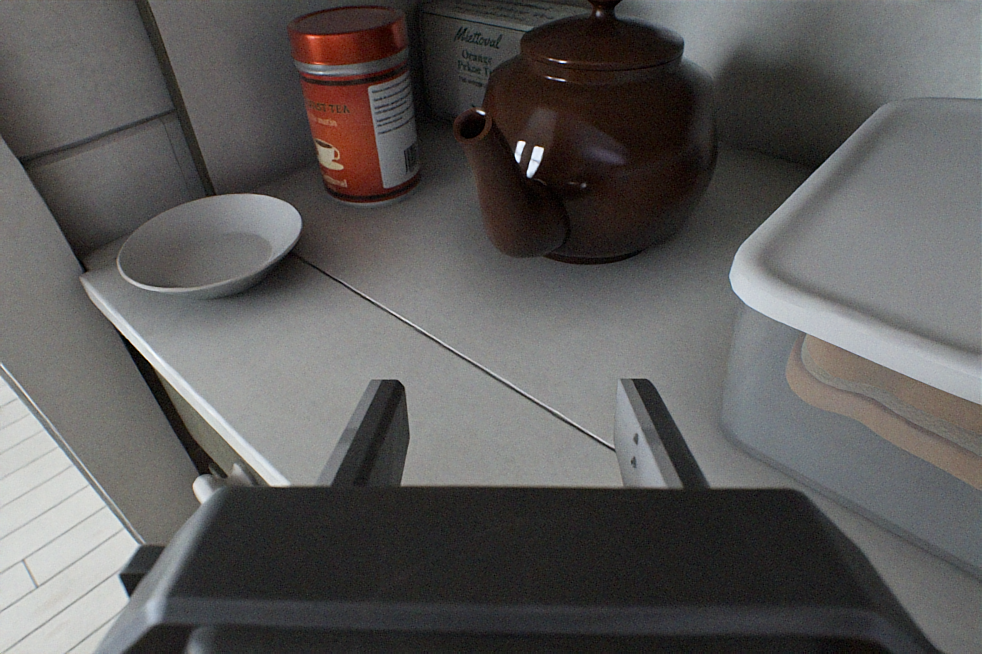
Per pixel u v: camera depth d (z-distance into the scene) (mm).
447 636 72
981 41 355
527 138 304
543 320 322
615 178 297
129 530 523
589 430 263
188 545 83
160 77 386
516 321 323
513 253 309
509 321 323
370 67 364
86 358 412
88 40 350
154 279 341
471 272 359
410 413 275
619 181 298
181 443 505
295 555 81
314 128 400
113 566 1207
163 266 360
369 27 354
